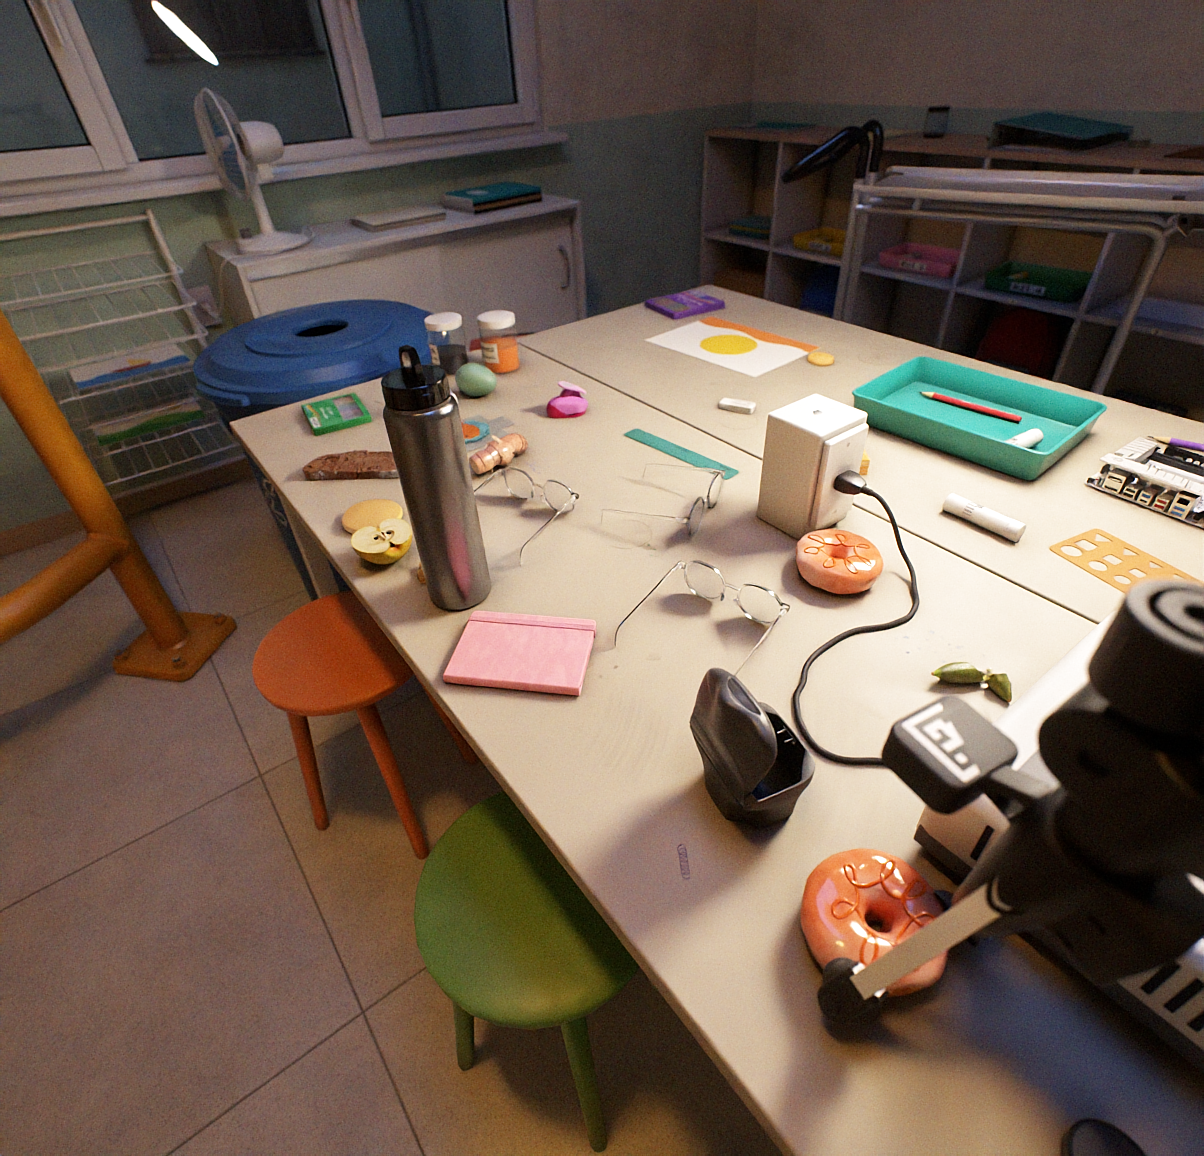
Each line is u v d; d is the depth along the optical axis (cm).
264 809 144.8
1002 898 31.4
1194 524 85.2
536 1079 104.9
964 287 244.4
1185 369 228.9
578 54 260.3
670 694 67.5
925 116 261.8
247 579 209.2
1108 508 89.2
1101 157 198.2
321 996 115.5
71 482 149.7
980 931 34.3
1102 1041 43.2
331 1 210.6
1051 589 77.1
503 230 237.9
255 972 119.0
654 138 296.8
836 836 54.8
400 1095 104.1
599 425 114.8
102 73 188.8
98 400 221.3
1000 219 172.0
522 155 265.9
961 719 35.9
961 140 240.4
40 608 143.8
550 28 249.8
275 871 133.7
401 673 112.4
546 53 253.1
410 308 172.1
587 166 284.4
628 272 322.5
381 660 114.6
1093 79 219.0
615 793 59.0
